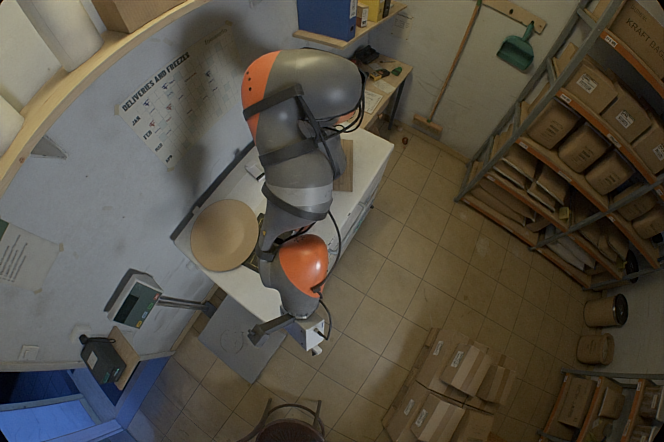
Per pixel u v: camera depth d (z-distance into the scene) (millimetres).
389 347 1551
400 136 2298
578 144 938
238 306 1550
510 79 1277
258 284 908
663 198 589
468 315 1623
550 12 747
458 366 1063
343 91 362
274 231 471
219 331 1474
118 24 287
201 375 1431
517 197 1508
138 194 748
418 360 1487
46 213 419
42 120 212
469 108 1696
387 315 1644
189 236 982
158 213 887
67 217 496
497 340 1528
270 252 523
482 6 997
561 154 1076
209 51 693
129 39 285
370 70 1588
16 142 200
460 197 1928
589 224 1253
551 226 1690
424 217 1950
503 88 1367
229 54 778
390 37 1577
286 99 348
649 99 582
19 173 303
